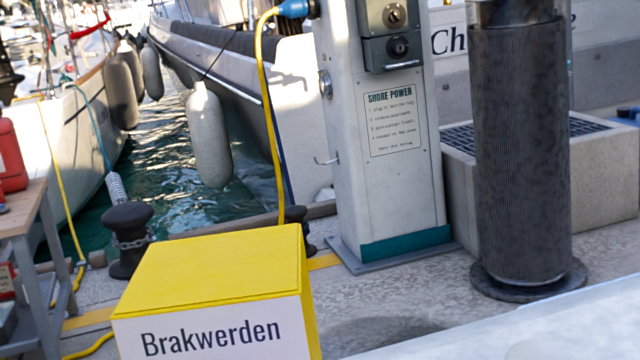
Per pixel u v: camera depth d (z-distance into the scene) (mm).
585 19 3581
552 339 485
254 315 307
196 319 306
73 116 3971
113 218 2189
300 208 2178
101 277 2276
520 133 1616
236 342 310
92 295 2144
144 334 308
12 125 1774
